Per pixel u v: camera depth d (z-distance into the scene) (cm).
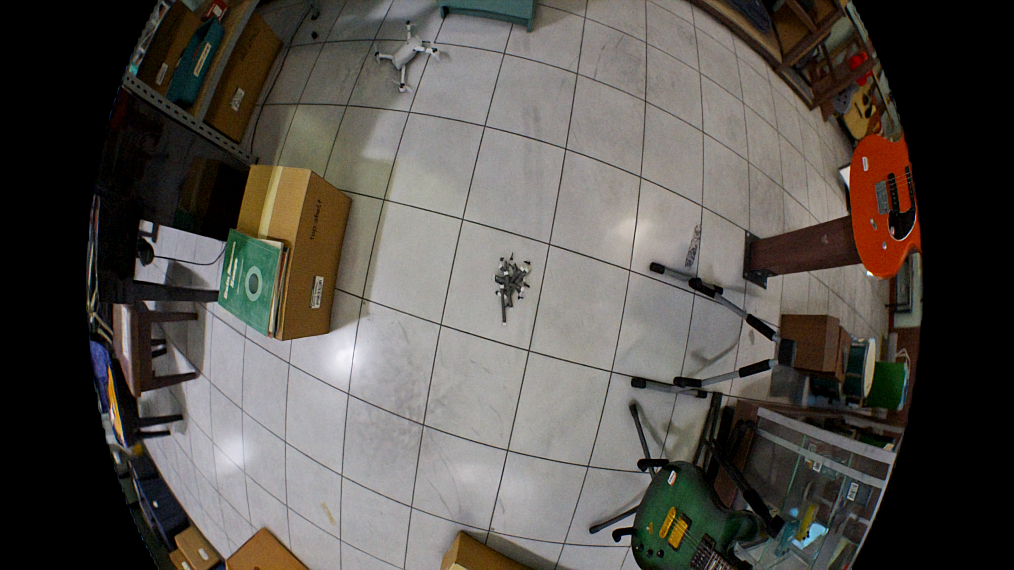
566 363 93.7
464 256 95.0
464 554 79.5
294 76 98.2
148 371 55.2
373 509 90.0
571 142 97.4
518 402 93.1
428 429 92.1
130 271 29.3
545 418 92.7
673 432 92.7
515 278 92.8
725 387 93.7
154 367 89.2
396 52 92.8
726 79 100.8
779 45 97.8
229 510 86.9
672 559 54.3
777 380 94.0
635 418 89.2
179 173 44.9
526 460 91.9
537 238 95.5
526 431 92.4
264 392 91.4
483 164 96.6
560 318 94.4
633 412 89.9
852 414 71.9
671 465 70.5
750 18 91.1
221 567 77.6
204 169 55.3
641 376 93.7
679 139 98.3
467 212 95.7
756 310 95.4
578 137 97.5
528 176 96.5
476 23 99.7
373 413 92.0
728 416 89.2
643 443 85.1
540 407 92.9
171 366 90.0
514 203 96.0
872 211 27.0
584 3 101.1
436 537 89.9
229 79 75.2
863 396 54.8
